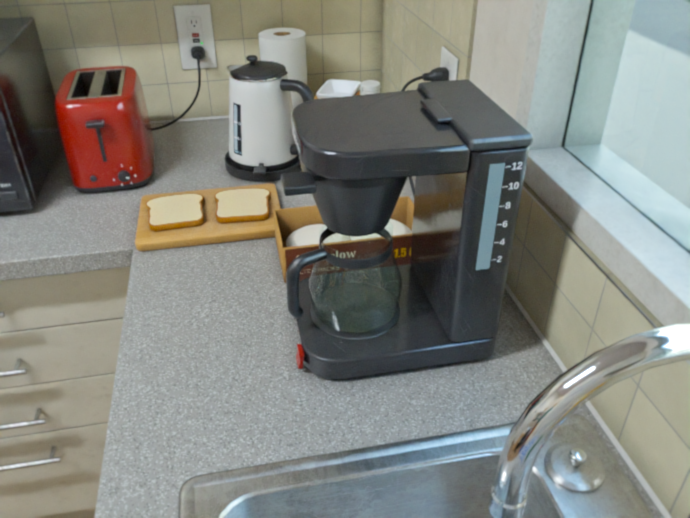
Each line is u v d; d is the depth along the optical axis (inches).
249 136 51.89
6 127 44.79
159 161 56.85
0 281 45.93
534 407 15.98
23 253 44.31
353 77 66.14
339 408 32.18
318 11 61.79
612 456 29.47
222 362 35.03
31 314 47.97
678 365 25.22
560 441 30.27
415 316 35.73
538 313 36.81
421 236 36.62
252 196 48.67
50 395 52.60
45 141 53.73
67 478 58.32
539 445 16.14
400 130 28.87
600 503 27.46
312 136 28.33
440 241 33.27
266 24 61.48
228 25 60.84
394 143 27.65
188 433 30.87
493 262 31.08
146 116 54.62
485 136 27.46
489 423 31.33
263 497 28.15
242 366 34.76
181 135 61.80
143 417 31.73
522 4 35.15
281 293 40.32
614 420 30.22
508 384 33.55
